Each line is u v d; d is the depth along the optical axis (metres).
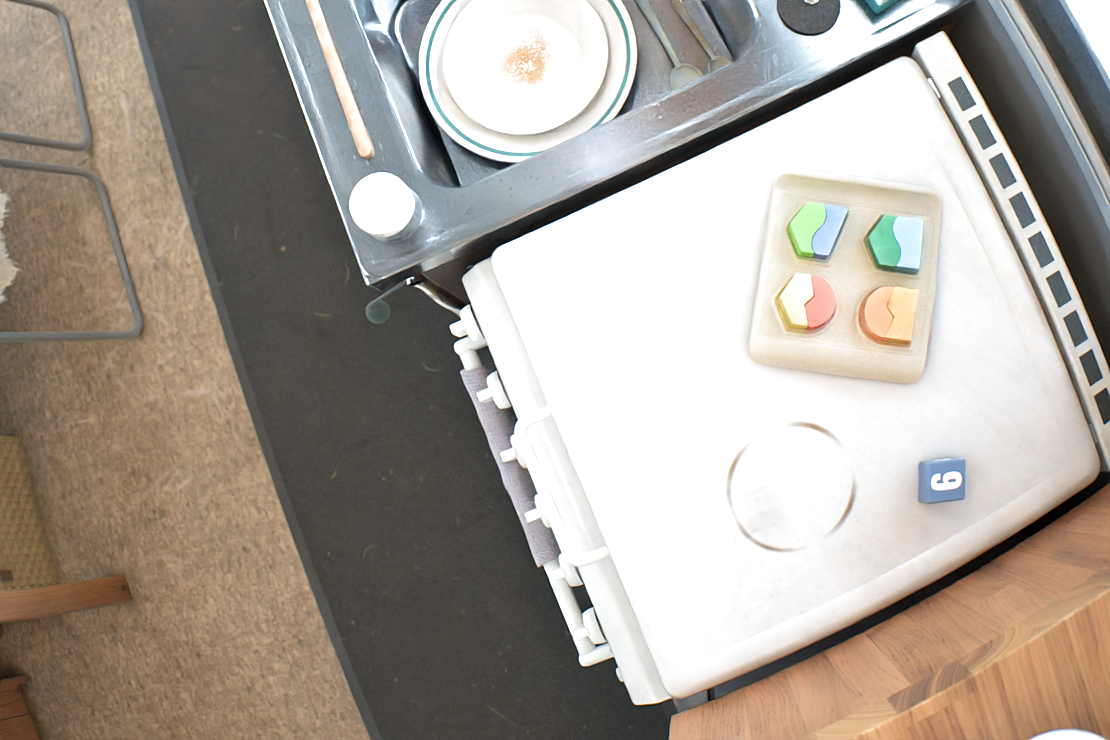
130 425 2.012
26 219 2.240
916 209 0.898
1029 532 1.331
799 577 0.829
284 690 1.750
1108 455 0.767
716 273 0.944
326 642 1.764
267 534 1.864
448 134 1.205
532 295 0.984
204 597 1.852
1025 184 0.881
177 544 1.903
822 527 0.839
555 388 0.949
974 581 0.748
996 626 0.589
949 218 0.894
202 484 1.931
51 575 1.923
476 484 1.790
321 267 2.006
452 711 1.655
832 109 0.959
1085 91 0.793
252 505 1.891
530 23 1.235
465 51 1.240
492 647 1.680
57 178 2.251
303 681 1.748
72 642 1.886
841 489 0.845
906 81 0.946
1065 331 0.823
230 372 1.992
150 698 1.805
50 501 2.004
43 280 2.177
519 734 1.609
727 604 0.839
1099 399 0.789
